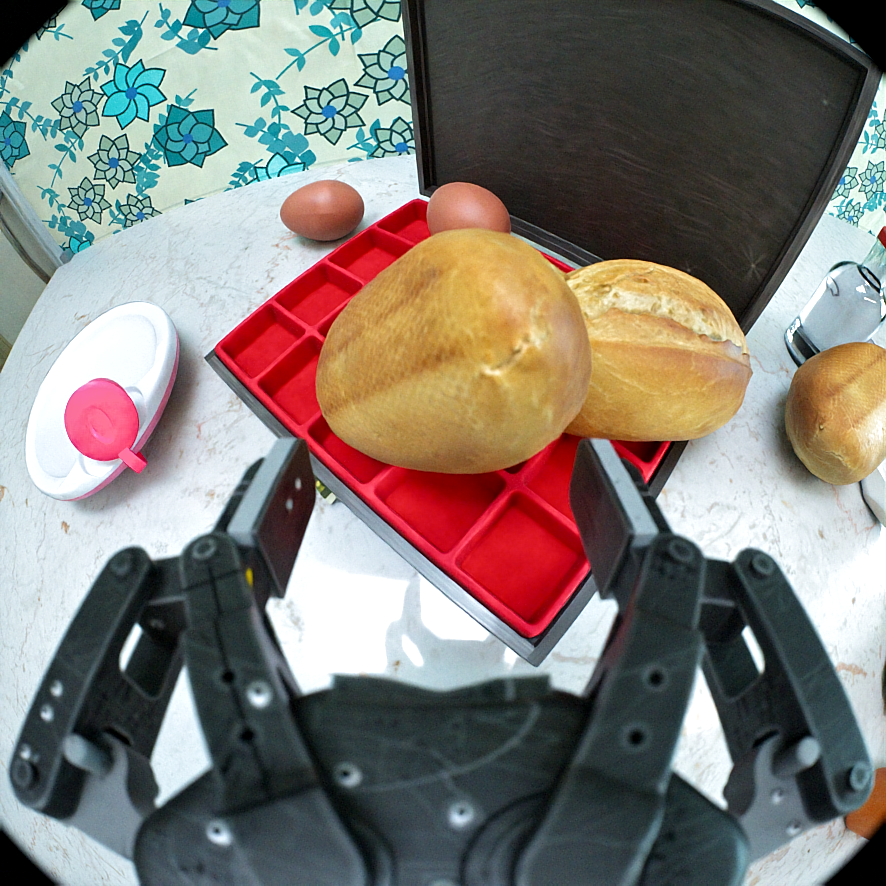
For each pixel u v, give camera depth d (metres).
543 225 0.295
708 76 0.119
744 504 0.221
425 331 0.119
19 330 0.768
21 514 0.249
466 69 0.212
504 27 0.165
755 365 0.266
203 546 0.067
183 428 0.271
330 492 0.227
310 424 0.235
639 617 0.052
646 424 0.172
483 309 0.101
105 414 0.197
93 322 0.275
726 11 0.076
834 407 0.167
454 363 0.113
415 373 0.129
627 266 0.174
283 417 0.239
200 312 0.324
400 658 0.201
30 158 0.255
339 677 0.052
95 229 0.418
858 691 0.148
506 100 0.218
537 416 0.115
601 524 0.089
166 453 0.263
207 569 0.064
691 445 0.242
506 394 0.109
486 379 0.107
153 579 0.064
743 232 0.180
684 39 0.109
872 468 0.170
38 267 0.565
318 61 0.292
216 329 0.312
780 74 0.087
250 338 0.288
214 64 0.263
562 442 0.242
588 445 0.099
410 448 0.163
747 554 0.065
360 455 0.247
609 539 0.084
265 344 0.291
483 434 0.126
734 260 0.199
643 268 0.172
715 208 0.183
